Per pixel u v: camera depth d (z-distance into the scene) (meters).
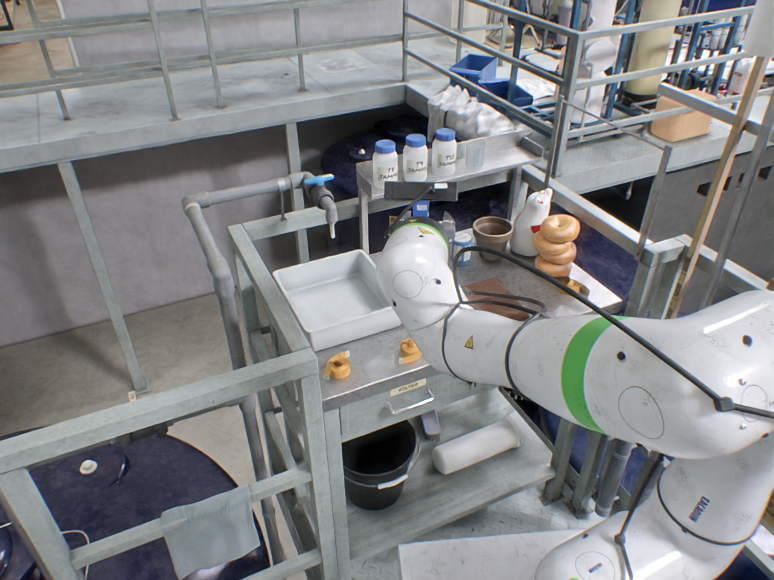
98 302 7.279
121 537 1.277
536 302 0.859
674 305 1.547
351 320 1.460
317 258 8.262
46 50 4.879
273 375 1.187
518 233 1.769
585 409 0.613
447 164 1.663
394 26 6.990
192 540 1.345
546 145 4.637
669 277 1.602
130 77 4.846
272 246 7.867
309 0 5.315
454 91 5.404
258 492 1.362
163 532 1.301
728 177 5.283
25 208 6.381
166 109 5.380
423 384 1.516
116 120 5.182
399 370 1.426
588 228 4.800
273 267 8.044
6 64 6.538
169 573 2.068
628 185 4.947
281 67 6.331
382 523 1.905
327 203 1.472
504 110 4.975
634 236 1.562
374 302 1.631
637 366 0.549
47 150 4.856
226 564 2.171
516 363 0.722
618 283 4.424
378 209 1.762
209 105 5.448
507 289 1.638
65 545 1.230
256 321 1.794
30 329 7.106
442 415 2.257
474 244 1.864
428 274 0.884
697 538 0.796
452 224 1.110
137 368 6.308
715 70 5.218
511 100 4.849
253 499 1.366
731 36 4.669
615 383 0.567
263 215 7.576
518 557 1.071
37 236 6.581
